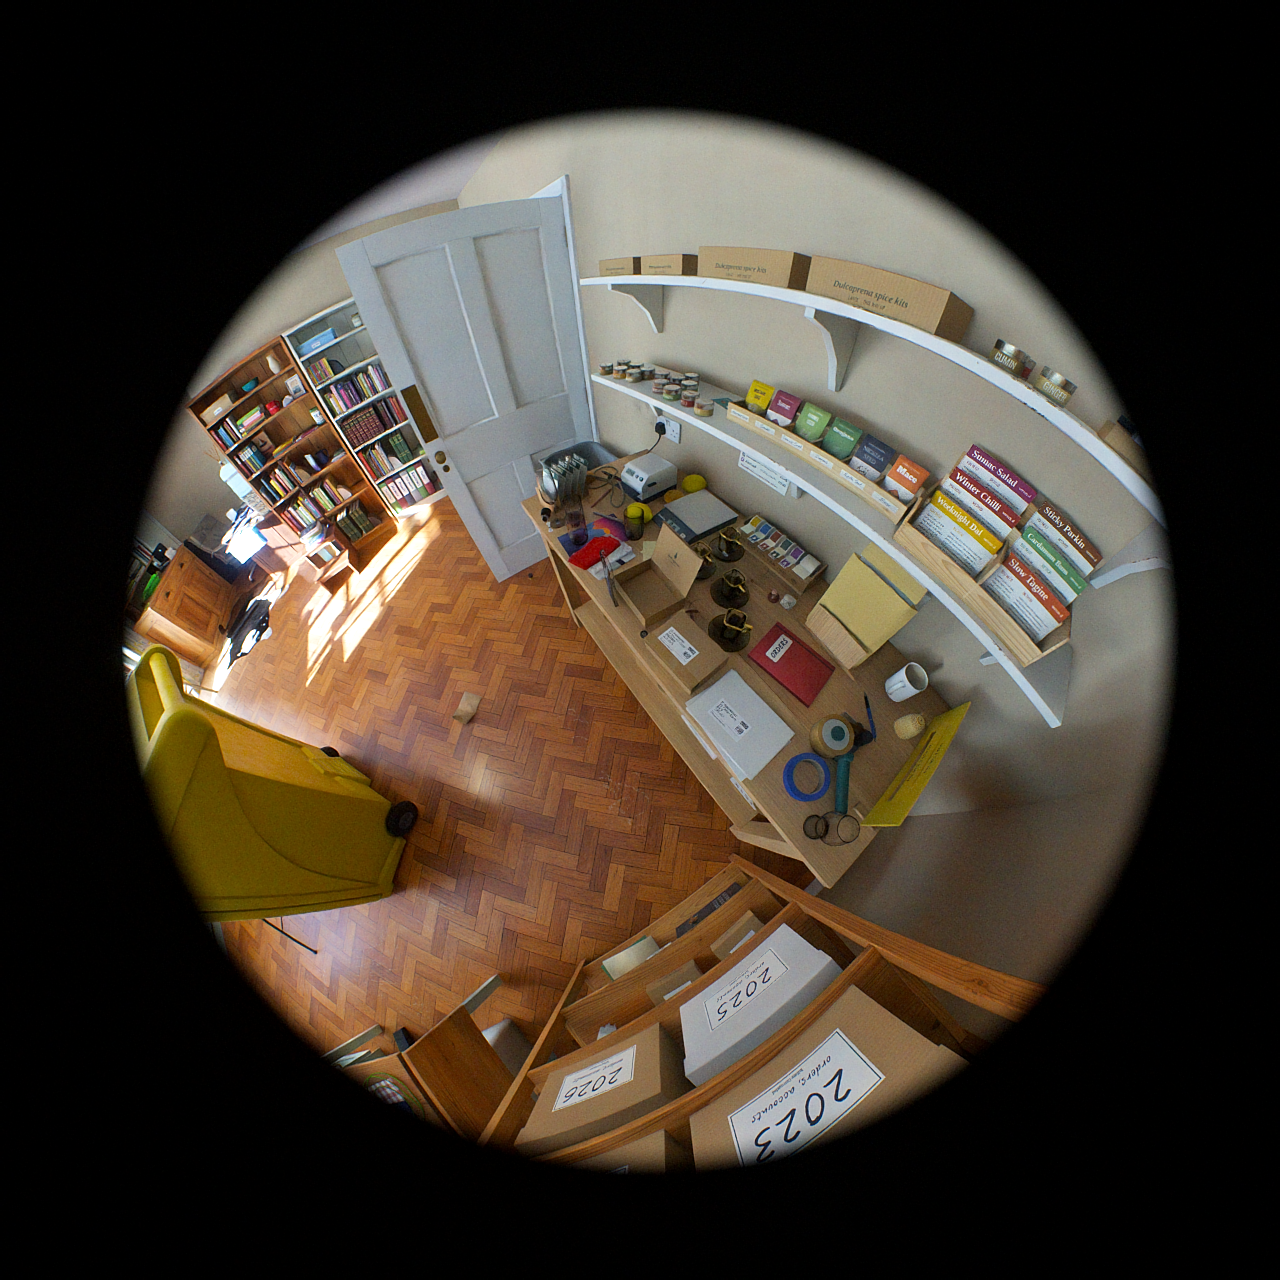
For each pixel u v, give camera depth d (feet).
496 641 6.222
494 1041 2.349
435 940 3.452
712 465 3.583
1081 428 0.492
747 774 2.185
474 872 4.099
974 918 1.417
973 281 0.714
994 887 1.484
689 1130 0.591
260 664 5.971
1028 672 1.150
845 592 2.311
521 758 5.076
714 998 1.504
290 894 2.007
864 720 2.377
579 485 3.613
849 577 2.223
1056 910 0.854
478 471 4.799
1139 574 0.681
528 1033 2.808
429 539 7.957
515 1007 3.026
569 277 3.084
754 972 1.547
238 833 1.558
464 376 3.513
